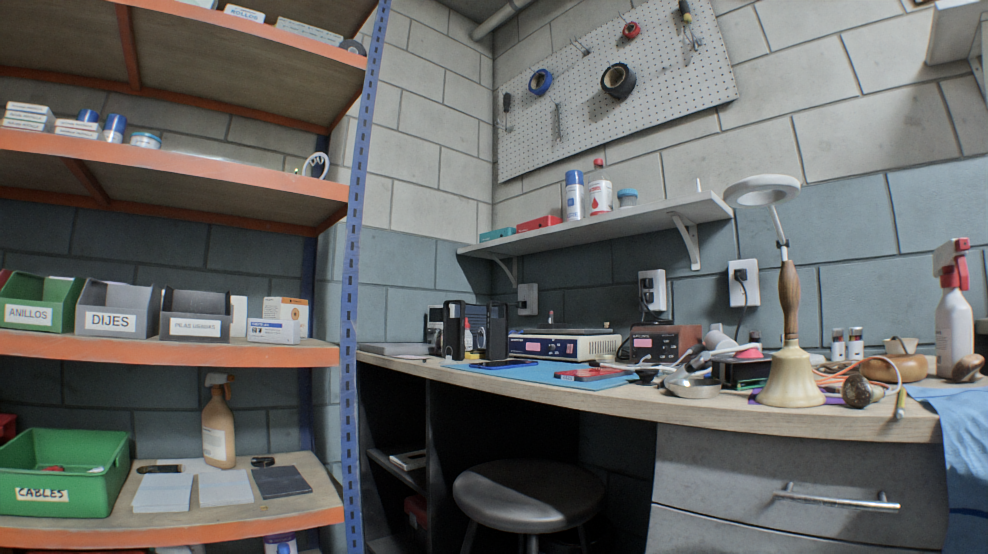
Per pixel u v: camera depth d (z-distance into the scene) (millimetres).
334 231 1191
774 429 301
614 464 1077
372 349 1079
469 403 915
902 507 193
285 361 685
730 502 331
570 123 1310
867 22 555
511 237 1246
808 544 255
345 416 750
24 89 538
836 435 252
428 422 840
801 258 733
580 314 1246
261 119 1029
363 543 1119
